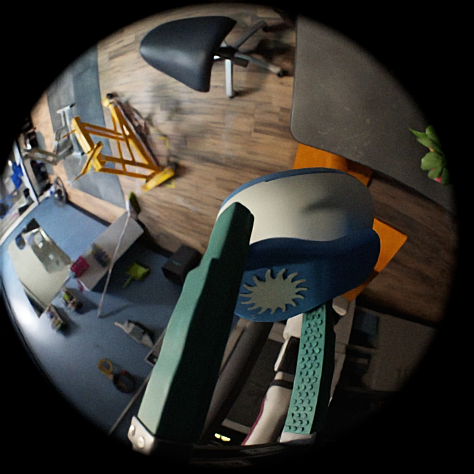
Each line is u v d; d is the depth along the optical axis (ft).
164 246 8.374
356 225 0.364
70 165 8.143
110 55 3.382
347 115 0.966
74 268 5.641
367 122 0.921
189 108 3.970
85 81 4.238
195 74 1.754
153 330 6.098
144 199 6.915
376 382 3.266
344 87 0.850
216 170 4.828
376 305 5.069
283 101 3.100
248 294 0.328
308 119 1.116
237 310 0.354
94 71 3.869
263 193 0.394
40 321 5.495
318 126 1.115
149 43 1.497
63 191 10.395
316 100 1.003
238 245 0.269
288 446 0.199
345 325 4.185
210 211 5.832
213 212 5.804
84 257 6.044
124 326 5.672
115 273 7.584
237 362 1.174
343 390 3.334
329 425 3.604
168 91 3.827
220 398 0.994
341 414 3.798
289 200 0.366
